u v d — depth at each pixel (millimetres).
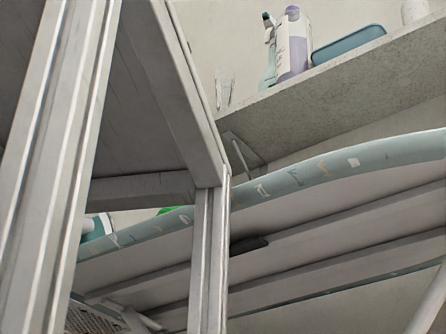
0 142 839
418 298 1074
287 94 1251
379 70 1189
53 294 347
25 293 323
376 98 1253
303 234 941
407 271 1064
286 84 1242
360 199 887
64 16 448
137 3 590
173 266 1070
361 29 1214
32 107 397
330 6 1573
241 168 1464
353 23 1493
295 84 1228
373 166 819
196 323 743
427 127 1227
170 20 650
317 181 851
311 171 843
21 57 707
